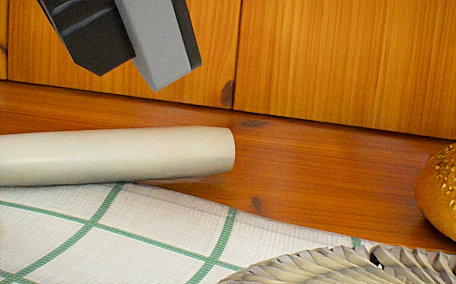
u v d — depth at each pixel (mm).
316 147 395
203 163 330
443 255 128
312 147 395
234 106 435
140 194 321
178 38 96
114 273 262
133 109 427
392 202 338
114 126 399
